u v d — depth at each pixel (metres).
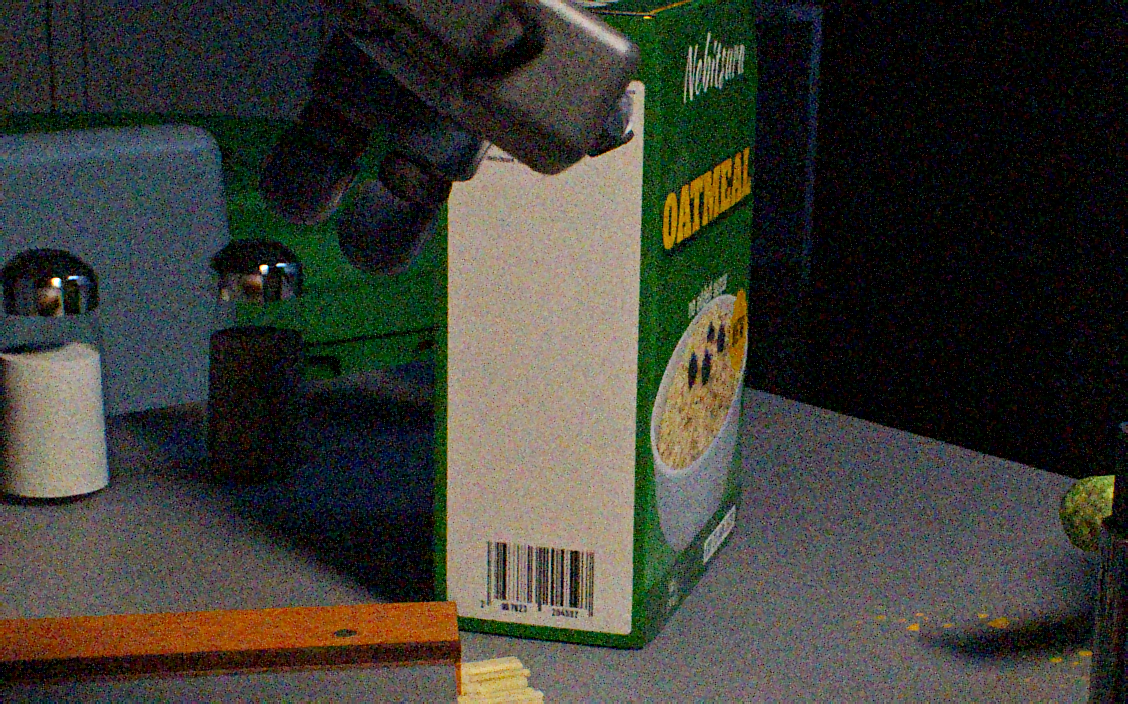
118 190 1.066
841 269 3.614
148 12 2.312
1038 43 2.689
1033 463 3.644
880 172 2.920
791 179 3.131
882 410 3.693
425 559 0.785
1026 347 3.836
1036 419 3.845
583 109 0.289
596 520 0.700
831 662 0.706
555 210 0.679
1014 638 0.733
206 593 0.746
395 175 0.463
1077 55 2.652
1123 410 1.768
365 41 0.390
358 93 0.462
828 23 3.480
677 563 0.737
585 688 0.679
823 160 3.534
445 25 0.304
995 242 2.813
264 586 0.754
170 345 1.089
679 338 0.711
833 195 3.566
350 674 0.625
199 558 0.779
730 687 0.684
